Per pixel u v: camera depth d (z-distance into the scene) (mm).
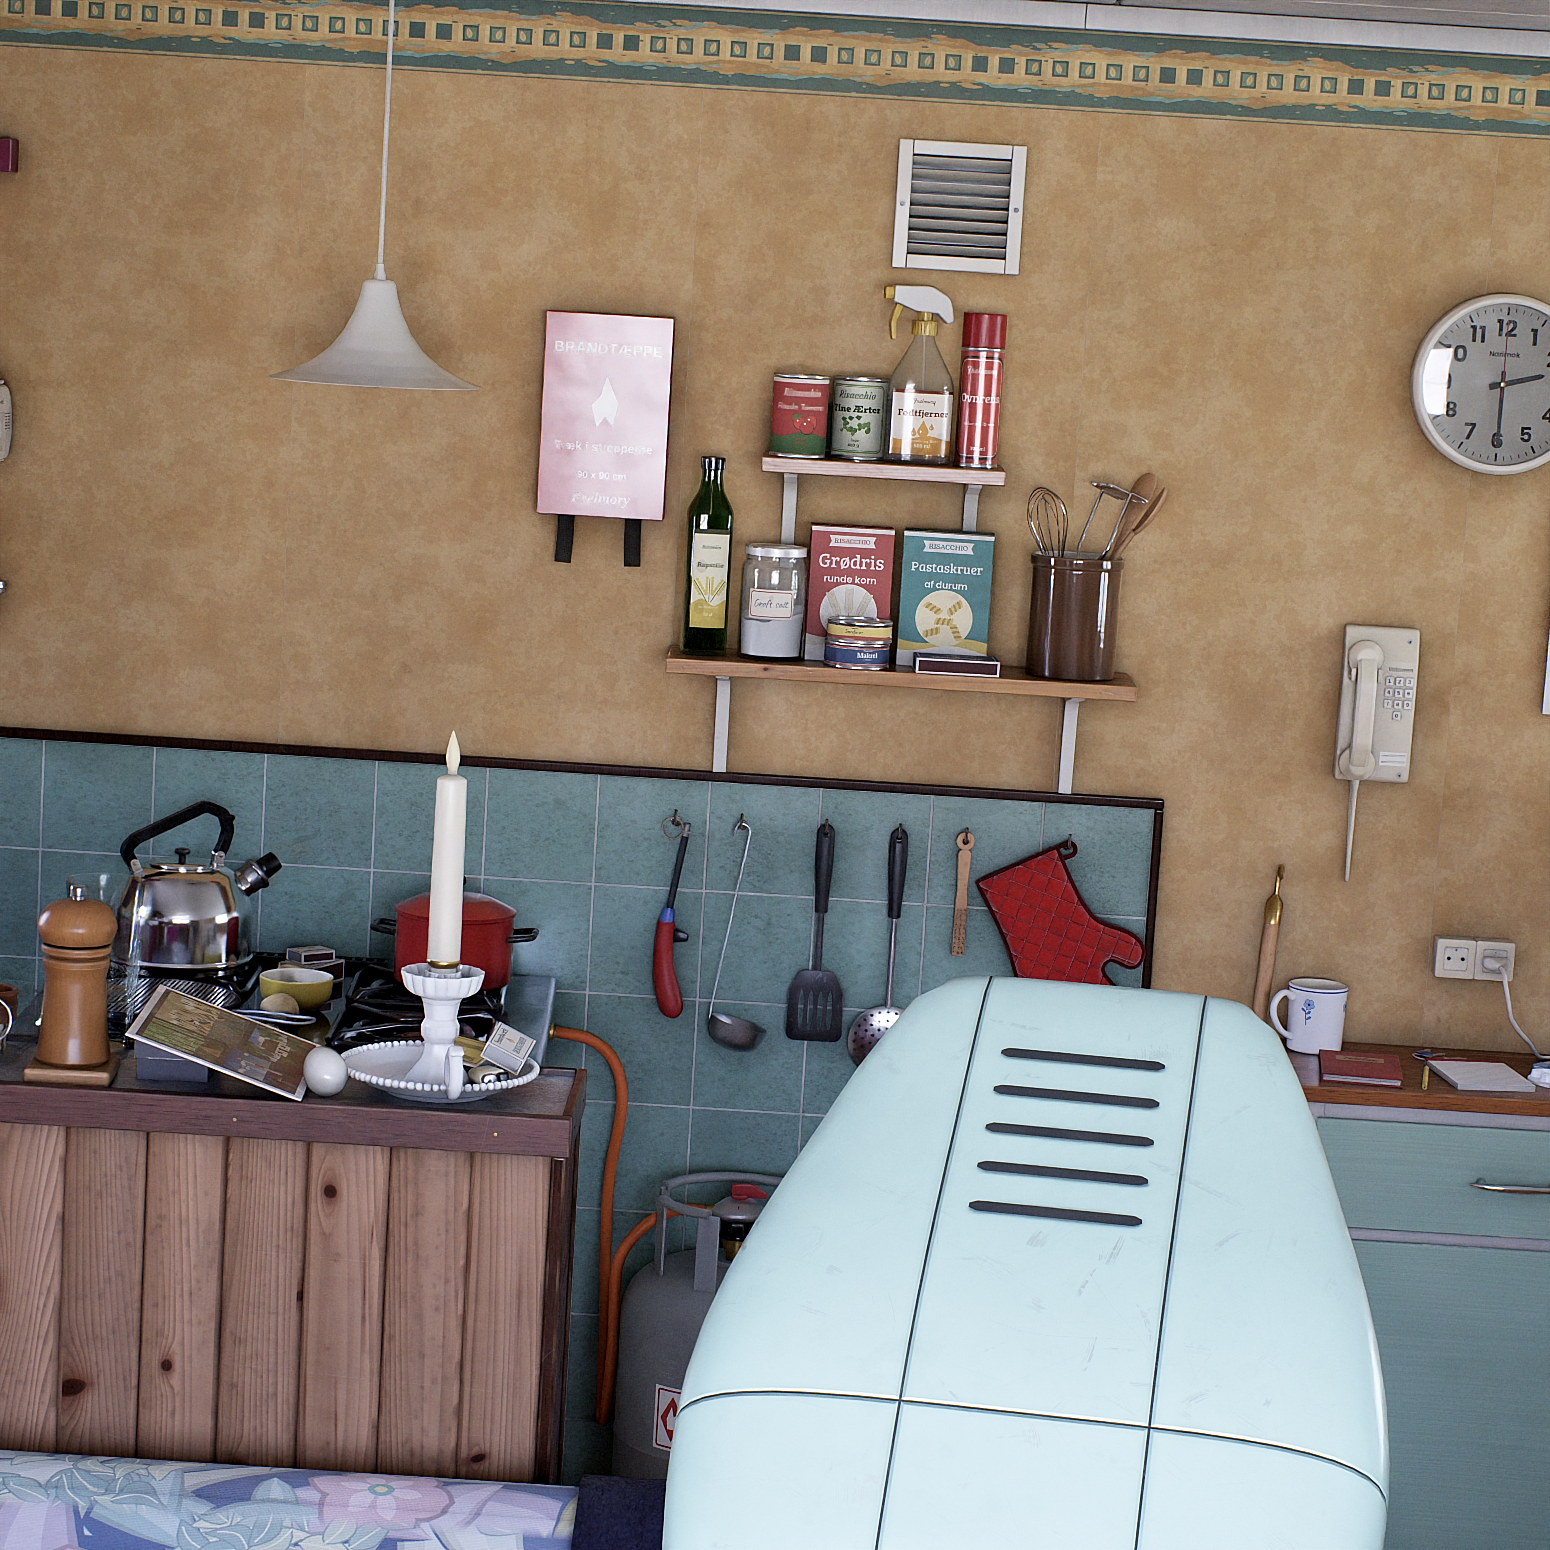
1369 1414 884
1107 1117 962
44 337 4934
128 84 4886
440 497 4955
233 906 4781
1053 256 4897
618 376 4887
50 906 3082
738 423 4934
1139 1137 953
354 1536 2901
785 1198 944
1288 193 4880
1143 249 4893
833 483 4943
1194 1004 1009
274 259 4915
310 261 4914
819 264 4903
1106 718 4981
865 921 5018
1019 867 4976
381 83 4880
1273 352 4909
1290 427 4923
